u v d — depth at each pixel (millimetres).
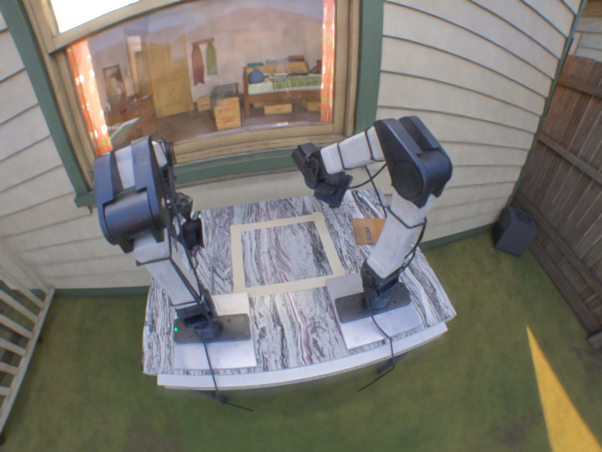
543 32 563
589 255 865
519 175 1331
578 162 884
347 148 430
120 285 1221
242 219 837
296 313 579
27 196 648
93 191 777
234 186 978
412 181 303
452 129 970
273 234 783
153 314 549
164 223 264
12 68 321
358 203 897
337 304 572
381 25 609
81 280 1127
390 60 719
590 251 857
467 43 660
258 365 474
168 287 353
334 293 607
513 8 503
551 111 1034
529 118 975
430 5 547
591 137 752
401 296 578
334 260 703
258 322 559
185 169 841
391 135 303
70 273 1055
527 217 1344
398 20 604
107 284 1194
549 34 566
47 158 598
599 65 552
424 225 379
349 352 496
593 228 831
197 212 868
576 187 956
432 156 305
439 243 1618
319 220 829
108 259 1071
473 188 1301
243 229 800
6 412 406
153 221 254
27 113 448
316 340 523
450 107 882
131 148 243
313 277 660
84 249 975
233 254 721
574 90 774
